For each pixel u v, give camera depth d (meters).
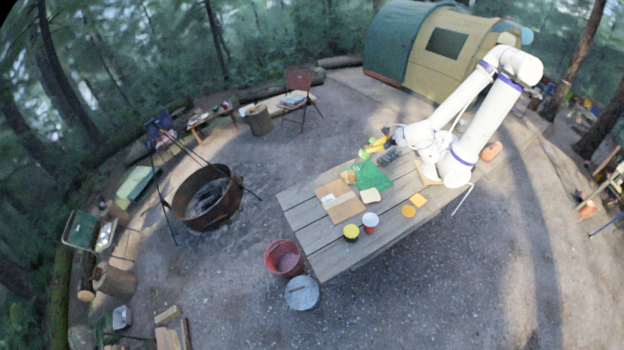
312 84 4.020
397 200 1.121
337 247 0.962
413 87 3.566
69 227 1.931
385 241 0.974
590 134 2.357
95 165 3.155
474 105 3.591
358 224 1.035
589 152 2.530
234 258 1.700
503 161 2.446
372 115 3.128
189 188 2.056
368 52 3.957
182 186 1.942
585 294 1.214
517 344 1.125
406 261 1.661
